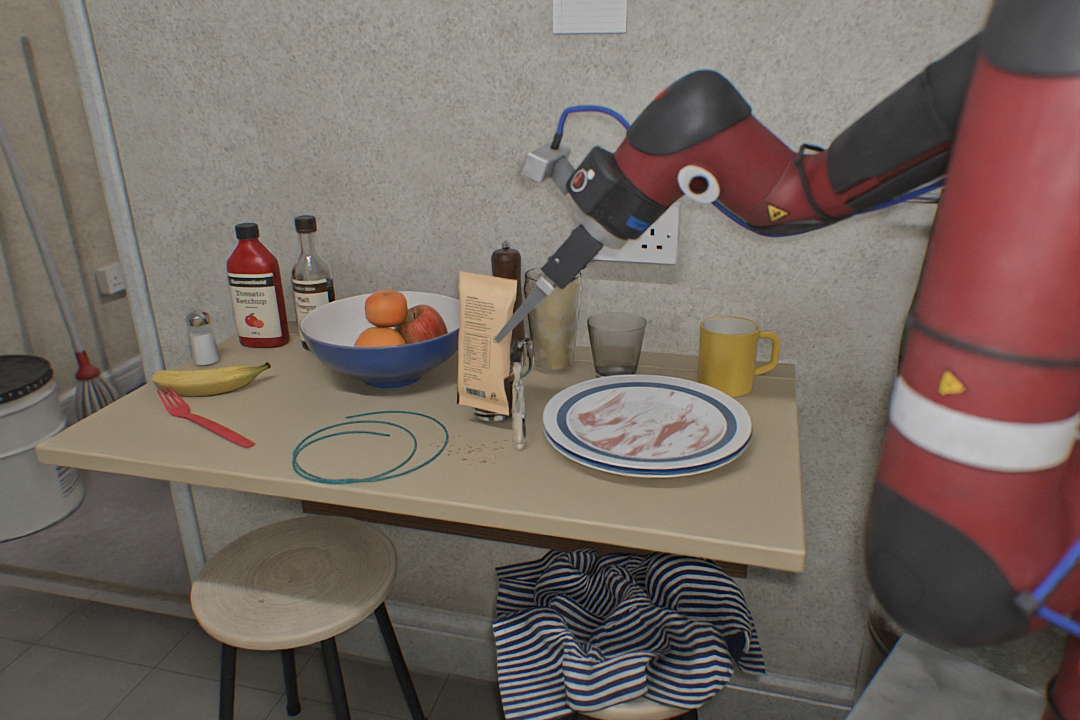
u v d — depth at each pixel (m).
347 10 1.214
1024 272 0.451
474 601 1.594
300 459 0.982
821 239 1.160
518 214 1.265
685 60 1.117
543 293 0.908
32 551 2.084
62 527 2.182
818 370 1.235
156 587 1.940
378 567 1.268
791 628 1.424
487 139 1.232
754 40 1.086
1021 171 0.440
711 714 1.526
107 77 1.363
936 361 0.498
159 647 1.751
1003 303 0.461
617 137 1.180
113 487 2.369
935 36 1.031
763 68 1.096
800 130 1.113
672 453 0.951
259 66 1.285
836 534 1.332
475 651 1.624
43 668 1.701
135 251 1.470
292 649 1.481
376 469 0.957
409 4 1.187
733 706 1.505
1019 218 0.445
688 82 0.777
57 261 2.589
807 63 1.080
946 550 0.529
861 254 1.154
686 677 1.028
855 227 1.142
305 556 1.297
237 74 1.300
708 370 1.124
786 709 1.476
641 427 1.014
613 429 1.010
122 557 2.053
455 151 1.253
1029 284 0.451
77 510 2.259
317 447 1.009
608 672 1.016
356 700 1.603
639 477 0.932
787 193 0.798
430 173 1.277
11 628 1.817
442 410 1.103
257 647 1.133
